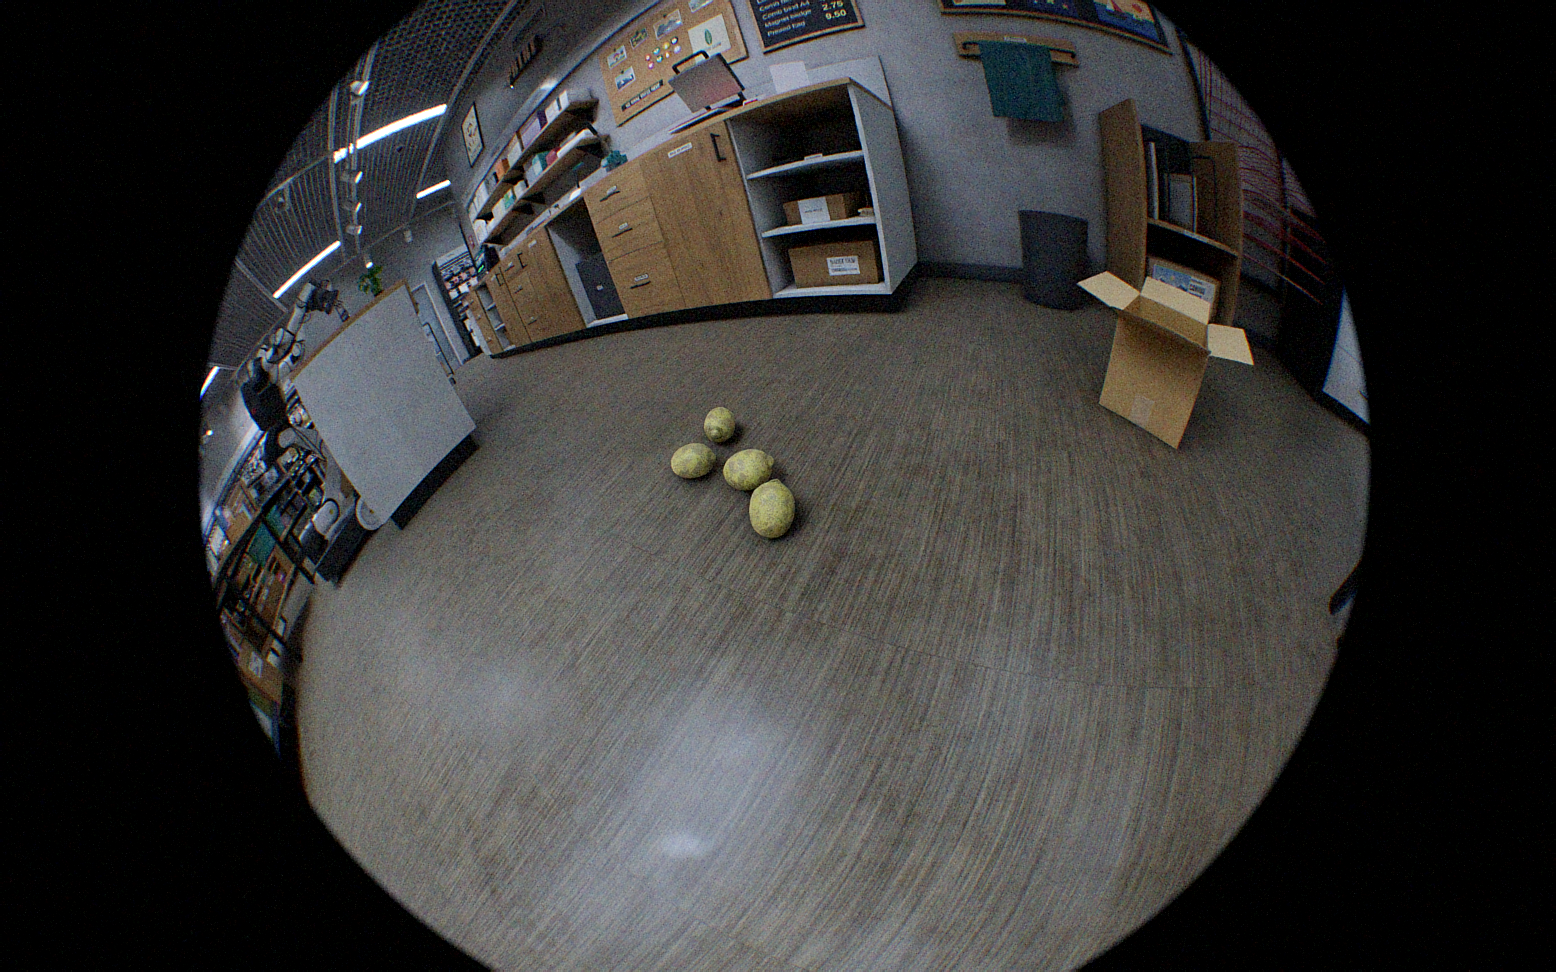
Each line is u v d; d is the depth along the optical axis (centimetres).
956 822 22.8
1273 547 21.2
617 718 40.2
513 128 167.8
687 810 29.4
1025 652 36.0
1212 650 20.7
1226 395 52.4
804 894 19.3
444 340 495.3
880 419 79.4
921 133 111.2
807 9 74.5
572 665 47.6
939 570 49.2
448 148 201.6
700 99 111.4
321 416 56.5
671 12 83.8
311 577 86.2
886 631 44.4
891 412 80.5
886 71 93.2
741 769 33.5
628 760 35.0
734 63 110.2
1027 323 104.0
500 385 216.4
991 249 135.4
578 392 141.5
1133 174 55.1
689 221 129.2
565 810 27.9
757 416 91.1
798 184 139.7
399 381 90.5
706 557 60.8
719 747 36.1
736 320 158.4
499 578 65.9
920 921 13.3
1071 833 15.4
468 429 125.9
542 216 235.9
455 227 424.9
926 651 40.7
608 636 51.5
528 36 89.7
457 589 65.2
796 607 50.3
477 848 17.7
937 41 70.9
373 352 75.8
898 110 106.9
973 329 106.0
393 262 329.1
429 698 40.5
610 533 70.3
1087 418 63.8
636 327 197.9
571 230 178.7
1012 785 23.9
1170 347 42.3
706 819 28.3
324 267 170.9
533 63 115.0
